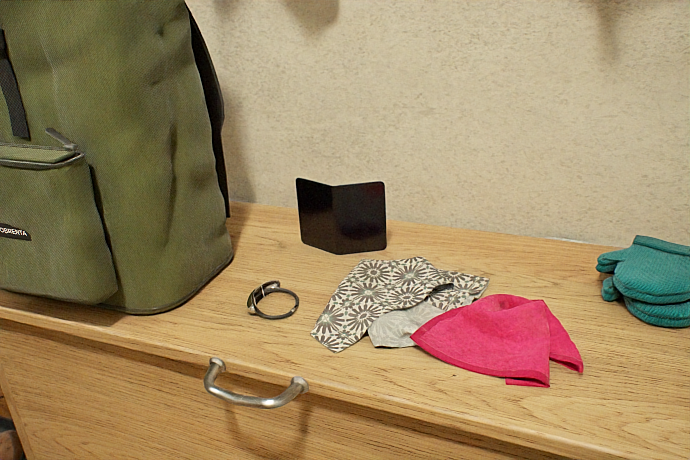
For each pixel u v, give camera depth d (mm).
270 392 670
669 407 552
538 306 636
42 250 678
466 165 885
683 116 750
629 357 617
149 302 729
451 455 603
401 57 857
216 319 723
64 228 643
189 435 762
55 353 802
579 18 750
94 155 657
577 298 720
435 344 639
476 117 850
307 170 996
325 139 959
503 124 840
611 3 731
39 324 761
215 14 944
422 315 698
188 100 732
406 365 625
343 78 904
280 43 921
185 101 728
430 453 613
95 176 672
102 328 720
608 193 823
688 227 801
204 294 777
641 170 795
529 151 841
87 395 814
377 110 904
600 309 697
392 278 759
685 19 709
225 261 832
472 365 616
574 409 555
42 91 651
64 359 800
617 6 730
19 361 844
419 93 868
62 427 872
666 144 771
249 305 718
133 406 783
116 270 716
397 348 651
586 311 694
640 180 800
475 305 663
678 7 707
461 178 896
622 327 663
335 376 615
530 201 870
